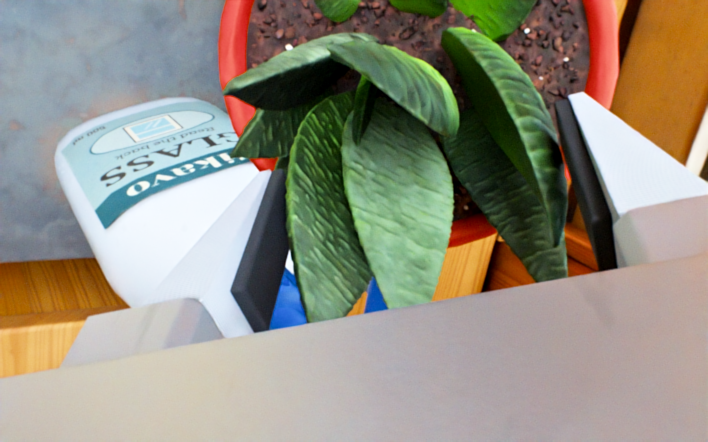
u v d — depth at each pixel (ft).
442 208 0.343
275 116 0.364
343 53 0.190
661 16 1.122
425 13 0.391
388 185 0.338
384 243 0.300
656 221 0.179
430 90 0.249
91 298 1.728
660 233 0.175
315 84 0.343
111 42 1.094
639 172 0.213
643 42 1.152
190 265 0.257
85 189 0.909
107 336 0.220
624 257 0.179
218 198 0.808
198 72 1.188
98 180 0.901
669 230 0.175
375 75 0.206
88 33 1.071
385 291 0.277
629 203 0.200
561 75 0.414
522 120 0.287
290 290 0.687
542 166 0.275
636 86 1.166
